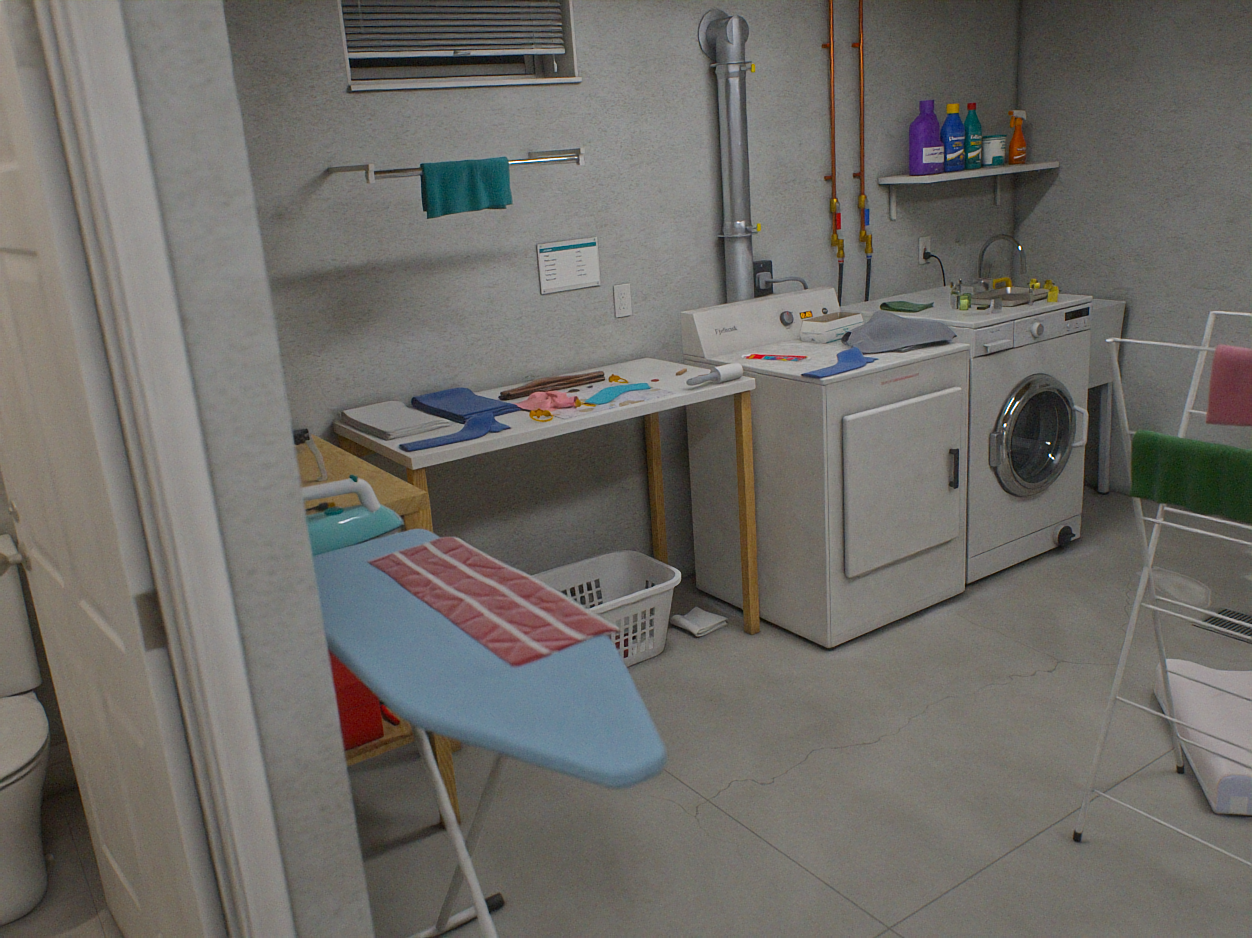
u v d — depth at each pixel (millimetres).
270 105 3057
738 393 3495
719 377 3421
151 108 1339
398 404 3369
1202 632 3500
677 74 3799
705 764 2976
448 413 3252
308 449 3020
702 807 2785
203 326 1423
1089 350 4102
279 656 1571
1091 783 2527
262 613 1544
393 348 3405
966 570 3953
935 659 3459
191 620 1480
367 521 2345
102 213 1331
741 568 3687
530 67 3702
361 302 3317
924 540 3669
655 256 3897
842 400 3364
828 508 3424
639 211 3821
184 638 1502
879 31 4290
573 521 3921
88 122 1301
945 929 2299
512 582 2007
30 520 2115
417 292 3413
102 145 1307
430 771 2007
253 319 1457
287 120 3091
